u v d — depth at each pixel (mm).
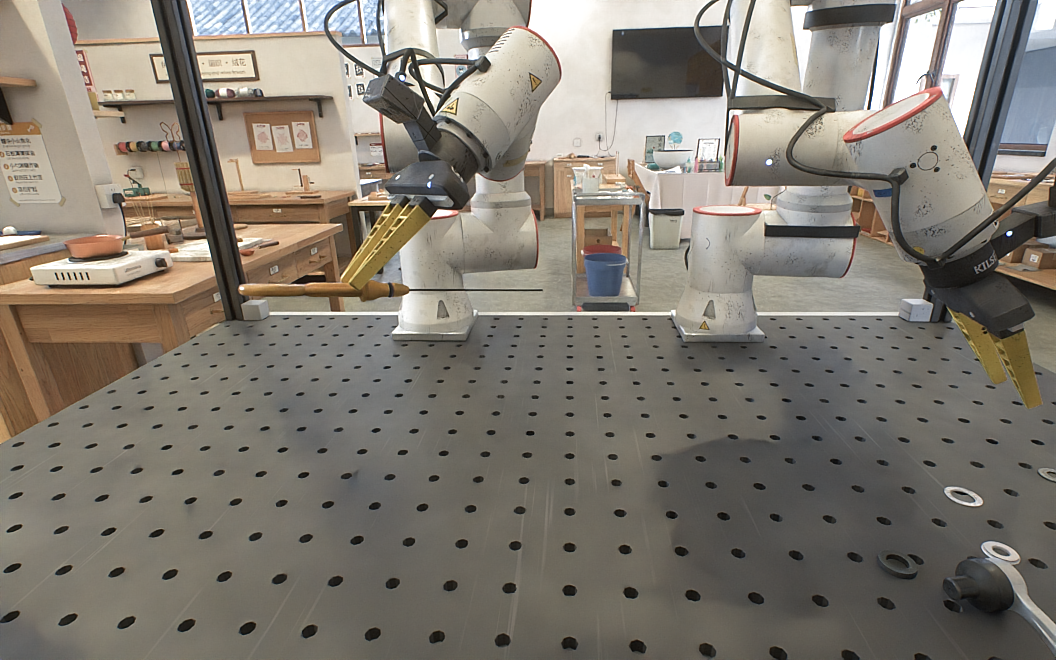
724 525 522
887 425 688
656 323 1072
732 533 512
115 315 1654
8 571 494
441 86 706
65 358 2002
